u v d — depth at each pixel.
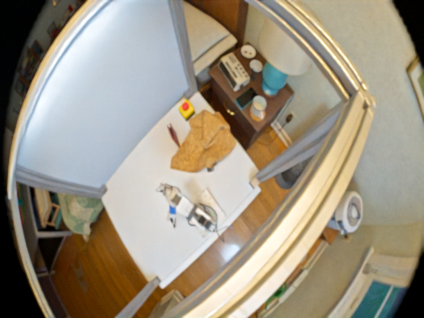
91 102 0.473
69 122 0.421
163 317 0.140
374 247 0.741
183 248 0.842
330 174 0.138
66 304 1.204
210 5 1.159
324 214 0.131
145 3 0.377
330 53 0.166
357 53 0.503
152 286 0.759
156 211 0.873
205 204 0.873
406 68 0.226
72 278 1.343
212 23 1.107
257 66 1.126
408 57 0.177
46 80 0.234
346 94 0.181
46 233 0.908
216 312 0.125
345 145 0.143
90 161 0.656
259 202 1.582
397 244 0.484
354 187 1.017
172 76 0.773
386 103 0.464
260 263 0.125
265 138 1.688
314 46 0.191
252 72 1.064
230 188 0.897
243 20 1.001
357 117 0.149
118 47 0.425
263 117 1.057
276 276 0.123
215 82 1.165
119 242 1.494
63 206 0.962
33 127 0.251
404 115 0.356
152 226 0.859
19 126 0.136
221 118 0.955
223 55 1.251
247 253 0.137
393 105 0.418
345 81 0.169
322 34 0.176
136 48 0.492
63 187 0.507
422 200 0.270
